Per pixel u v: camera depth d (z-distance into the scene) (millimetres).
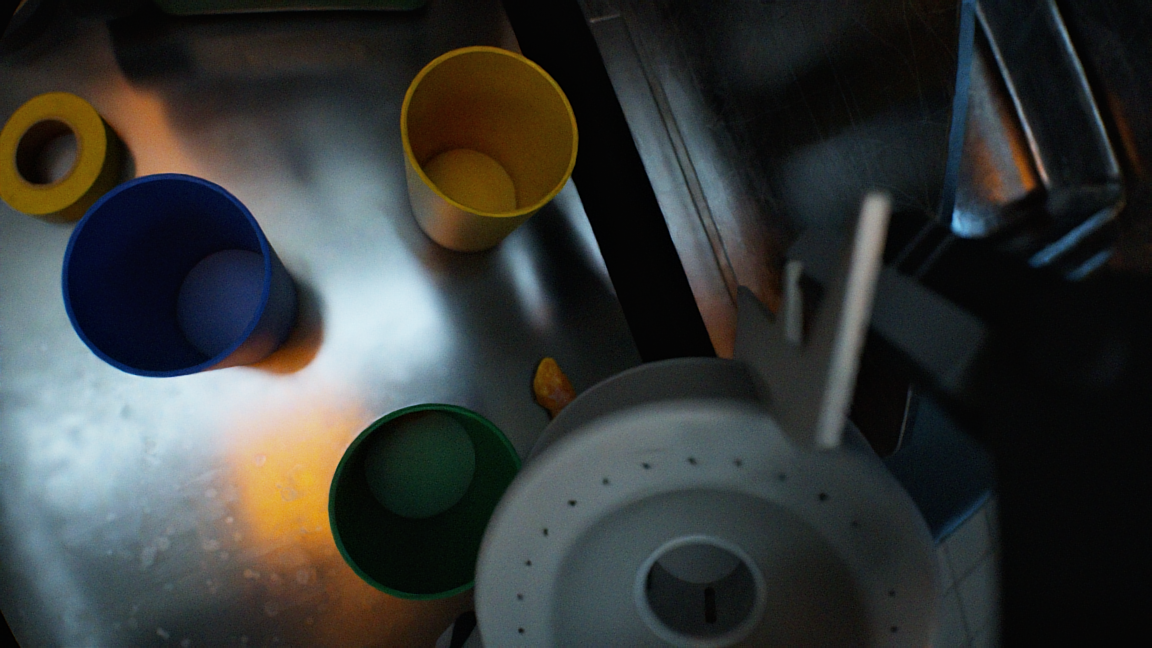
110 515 241
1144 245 429
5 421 227
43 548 228
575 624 81
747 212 317
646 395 75
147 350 206
